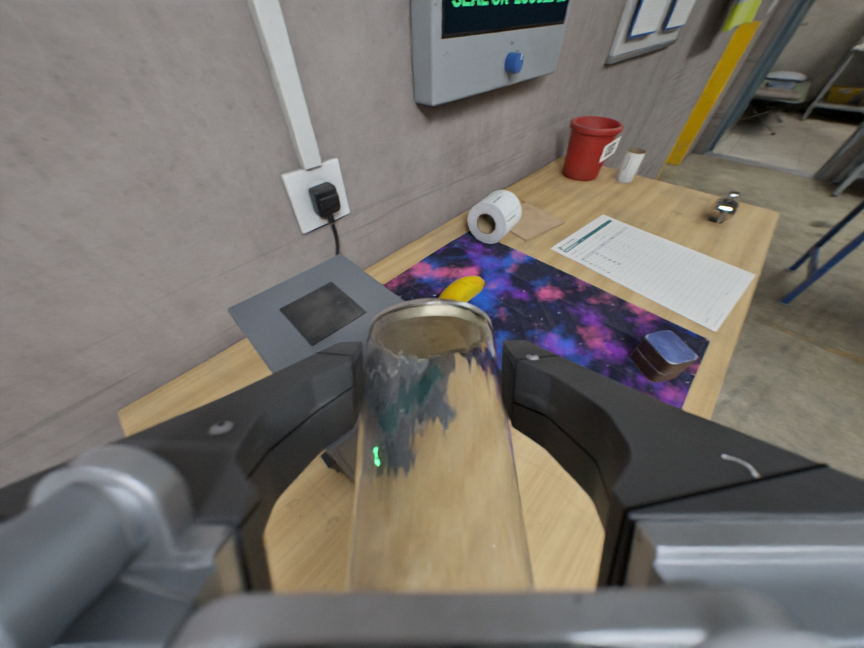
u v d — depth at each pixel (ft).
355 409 0.346
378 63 1.320
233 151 1.103
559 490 1.034
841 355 5.010
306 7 1.047
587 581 0.874
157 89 0.893
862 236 4.749
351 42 1.202
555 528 0.961
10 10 0.676
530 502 1.011
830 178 9.459
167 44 0.864
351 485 1.051
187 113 0.965
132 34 0.812
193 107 0.968
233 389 1.313
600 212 2.329
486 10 1.409
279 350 0.860
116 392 1.226
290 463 0.261
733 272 1.814
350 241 1.707
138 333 1.177
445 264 1.898
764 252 1.955
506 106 2.103
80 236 0.931
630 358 1.393
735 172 10.052
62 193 0.863
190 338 1.332
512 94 2.084
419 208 1.985
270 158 1.202
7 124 0.744
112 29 0.785
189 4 0.856
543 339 1.478
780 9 8.491
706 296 1.678
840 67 12.562
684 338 1.474
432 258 1.942
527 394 0.315
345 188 1.513
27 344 0.967
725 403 4.452
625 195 2.518
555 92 2.466
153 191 1.000
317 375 0.289
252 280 1.404
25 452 1.107
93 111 0.829
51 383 1.061
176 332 1.277
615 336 1.487
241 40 0.971
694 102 6.891
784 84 13.231
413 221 2.006
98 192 0.912
